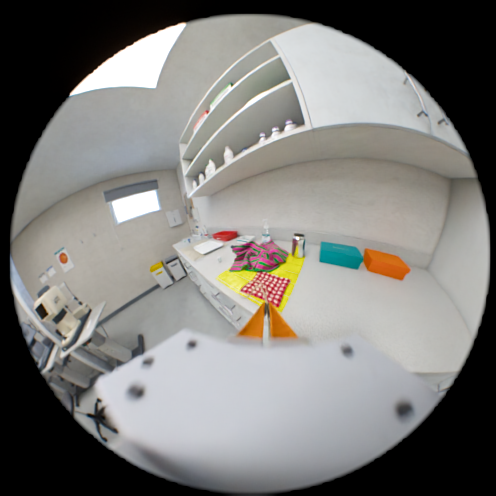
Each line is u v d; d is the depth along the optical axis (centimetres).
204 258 61.5
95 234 54.6
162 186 133.6
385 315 10.6
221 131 30.8
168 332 82.1
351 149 16.8
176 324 94.1
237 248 51.9
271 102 14.5
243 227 93.1
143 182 100.3
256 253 52.5
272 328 6.9
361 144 11.7
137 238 121.6
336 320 16.7
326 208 43.9
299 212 55.7
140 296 132.2
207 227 145.5
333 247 37.4
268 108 17.9
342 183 32.1
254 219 81.7
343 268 32.2
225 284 36.3
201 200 123.6
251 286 32.6
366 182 23.5
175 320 99.4
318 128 13.1
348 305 18.6
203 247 82.0
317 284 28.9
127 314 91.9
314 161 35.0
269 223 74.2
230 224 105.4
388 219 22.0
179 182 152.3
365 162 18.9
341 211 39.0
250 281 34.1
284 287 29.5
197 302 129.5
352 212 35.1
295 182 47.9
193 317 105.7
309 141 20.3
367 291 19.3
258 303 26.8
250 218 83.9
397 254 21.6
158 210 141.7
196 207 143.1
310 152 27.7
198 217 148.3
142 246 131.8
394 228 20.7
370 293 18.3
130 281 116.3
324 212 45.7
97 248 60.5
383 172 14.9
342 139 13.9
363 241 35.1
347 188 31.6
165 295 143.8
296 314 21.6
